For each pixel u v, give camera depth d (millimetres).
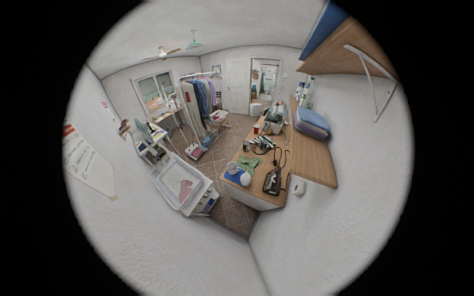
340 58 78
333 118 273
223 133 2447
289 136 1033
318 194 250
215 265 184
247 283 111
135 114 1358
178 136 2426
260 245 446
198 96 1157
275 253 248
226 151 1982
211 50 1776
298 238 205
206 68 2495
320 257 73
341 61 87
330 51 78
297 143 301
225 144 2139
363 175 88
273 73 5009
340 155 199
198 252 228
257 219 1001
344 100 188
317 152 267
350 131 162
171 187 705
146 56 716
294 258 141
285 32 616
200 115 1472
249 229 955
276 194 527
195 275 93
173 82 2004
